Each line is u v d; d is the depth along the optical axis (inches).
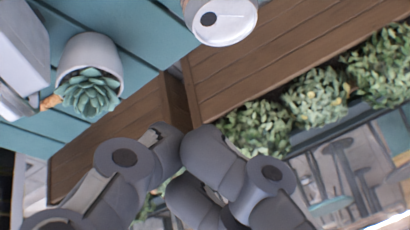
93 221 3.04
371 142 114.88
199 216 4.29
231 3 10.58
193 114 51.18
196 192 4.42
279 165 3.89
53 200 64.83
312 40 44.43
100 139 62.77
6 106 11.68
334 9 43.92
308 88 43.97
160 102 56.49
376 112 49.80
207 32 11.47
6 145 22.44
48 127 21.65
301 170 122.48
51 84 18.28
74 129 22.44
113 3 14.73
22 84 12.22
